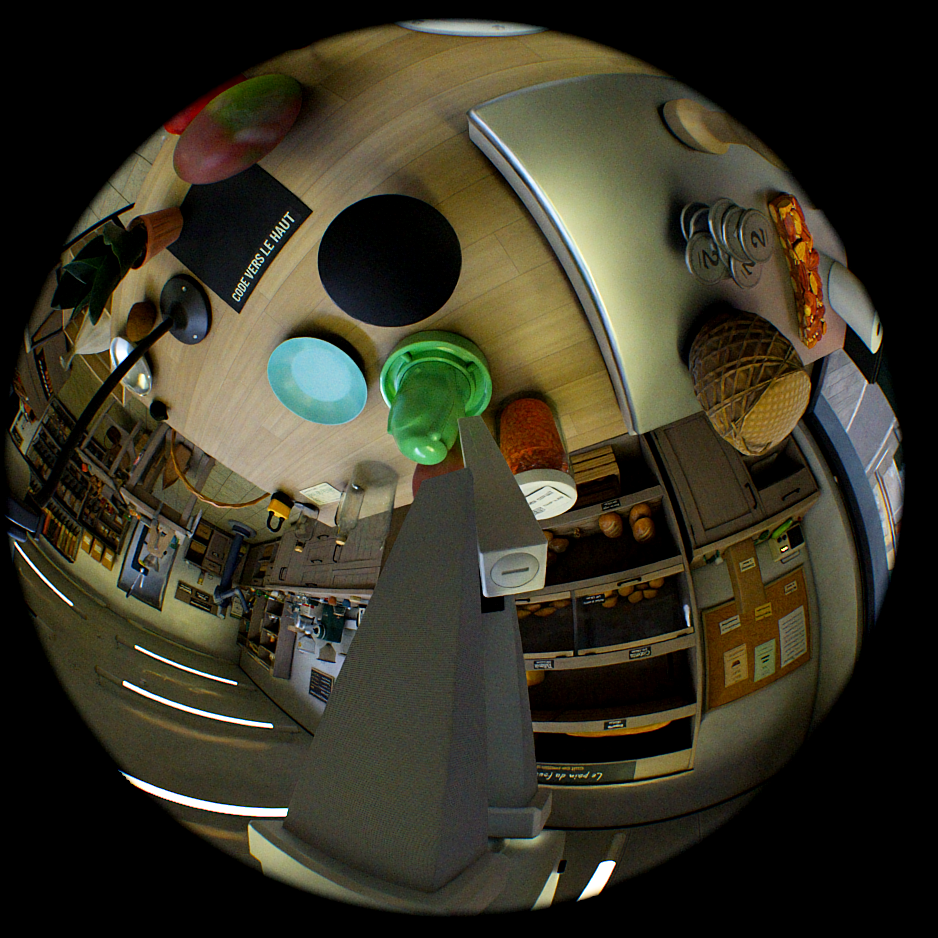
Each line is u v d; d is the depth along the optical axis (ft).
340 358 0.830
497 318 0.717
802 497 1.815
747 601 2.038
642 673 3.133
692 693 1.999
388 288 0.472
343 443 1.210
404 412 0.696
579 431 1.062
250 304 0.641
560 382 0.880
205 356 0.778
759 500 2.450
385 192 0.425
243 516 10.537
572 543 5.369
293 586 7.374
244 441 1.227
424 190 0.426
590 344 0.746
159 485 9.317
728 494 2.908
